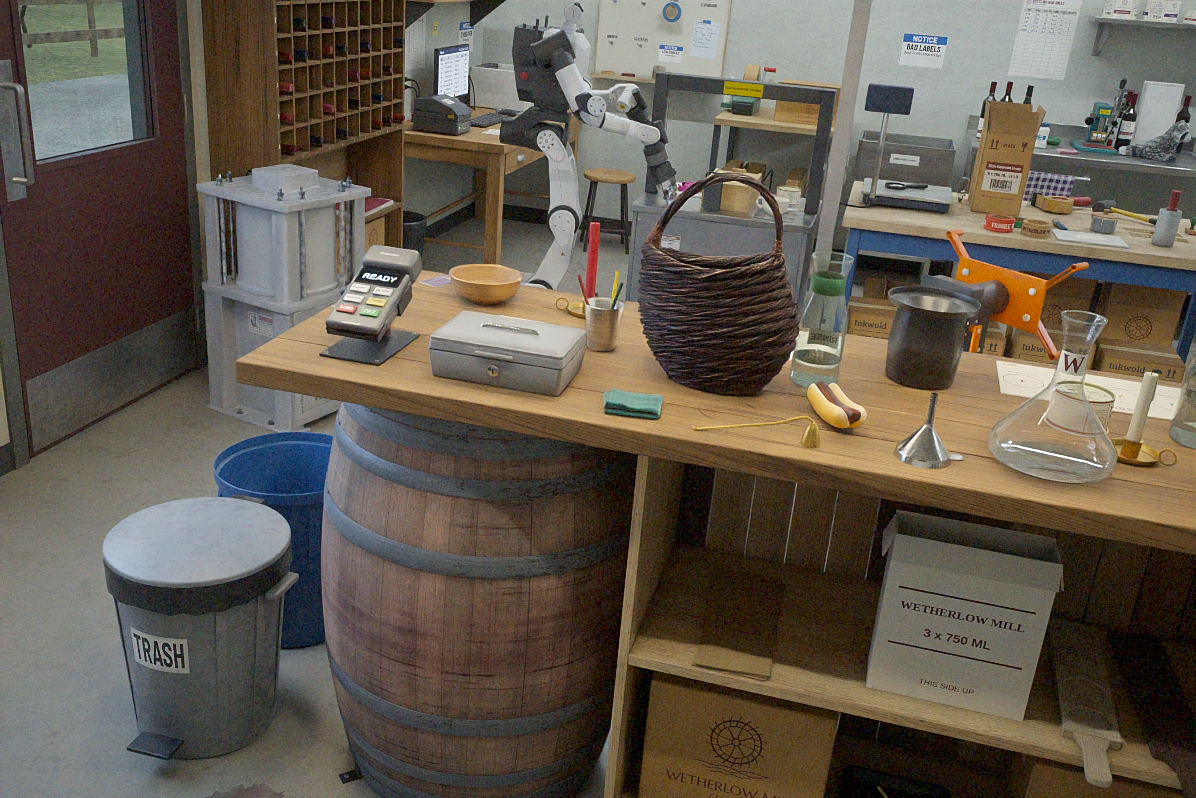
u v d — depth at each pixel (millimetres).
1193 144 6354
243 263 4050
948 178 6275
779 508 2433
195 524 2490
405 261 2159
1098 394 2039
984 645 1986
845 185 6926
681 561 2447
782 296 1996
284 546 2469
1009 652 1978
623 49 6971
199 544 2416
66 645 2872
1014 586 1934
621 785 2315
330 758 2555
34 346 3704
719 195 4634
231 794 2431
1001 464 1868
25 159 3457
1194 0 6144
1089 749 1932
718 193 4634
